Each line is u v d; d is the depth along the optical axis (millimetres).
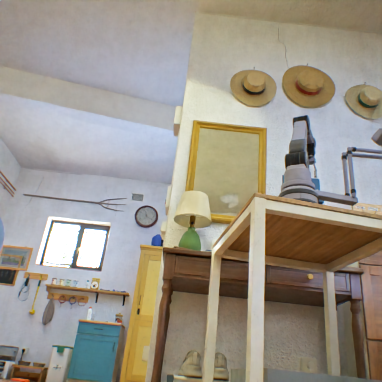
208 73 3104
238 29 3345
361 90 3105
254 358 1021
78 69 4218
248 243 1641
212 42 3258
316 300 2159
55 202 6197
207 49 3219
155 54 3917
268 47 3271
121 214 6173
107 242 5959
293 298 2168
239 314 2288
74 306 5510
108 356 4878
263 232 1184
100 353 4888
